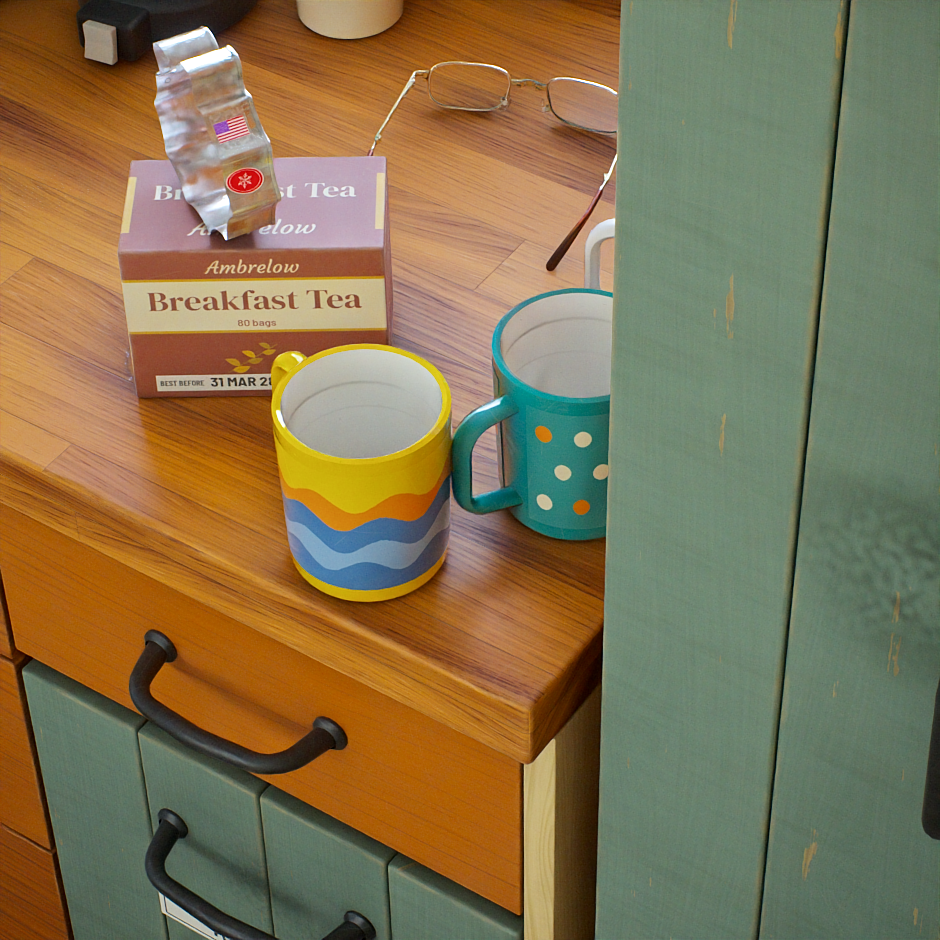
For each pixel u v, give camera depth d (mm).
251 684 1341
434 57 1550
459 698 1200
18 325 1378
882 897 1142
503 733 1196
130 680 1348
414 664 1204
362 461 1157
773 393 996
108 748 1471
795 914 1187
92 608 1389
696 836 1195
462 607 1222
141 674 1348
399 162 1475
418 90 1526
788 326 971
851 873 1145
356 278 1280
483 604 1224
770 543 1048
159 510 1274
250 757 1306
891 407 965
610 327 1249
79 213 1447
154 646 1361
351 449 1253
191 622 1339
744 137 928
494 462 1294
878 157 898
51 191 1462
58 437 1313
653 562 1097
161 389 1329
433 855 1337
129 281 1281
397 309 1381
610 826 1230
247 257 1271
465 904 1351
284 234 1276
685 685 1134
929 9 850
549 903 1301
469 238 1424
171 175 1312
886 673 1053
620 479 1078
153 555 1279
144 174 1313
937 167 886
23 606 1431
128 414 1325
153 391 1330
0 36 1575
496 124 1500
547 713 1193
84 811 1534
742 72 911
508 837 1287
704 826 1187
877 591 1028
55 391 1339
